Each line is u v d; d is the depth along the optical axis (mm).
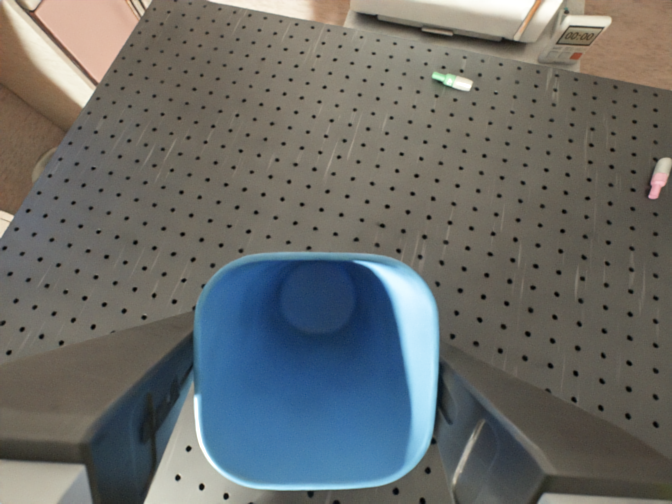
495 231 341
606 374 295
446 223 345
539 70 404
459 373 74
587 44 512
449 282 326
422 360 83
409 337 93
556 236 337
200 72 419
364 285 148
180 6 457
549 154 370
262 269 105
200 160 378
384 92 400
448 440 73
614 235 336
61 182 374
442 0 515
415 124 385
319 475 81
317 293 173
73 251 348
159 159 380
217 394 86
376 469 82
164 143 387
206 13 451
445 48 419
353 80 408
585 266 326
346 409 108
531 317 313
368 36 429
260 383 114
